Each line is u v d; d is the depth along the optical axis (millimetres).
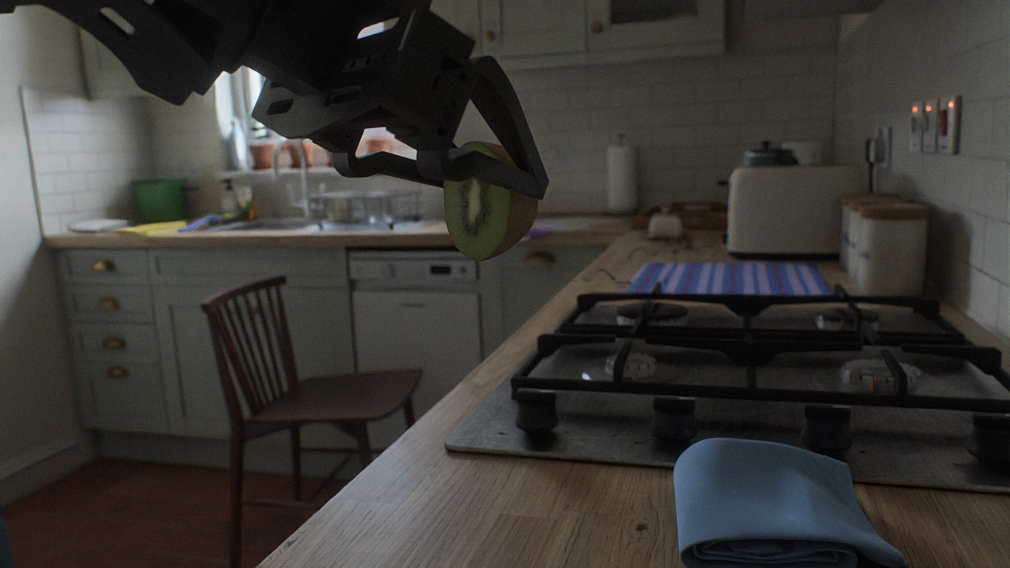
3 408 2661
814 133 2569
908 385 732
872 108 1836
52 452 2834
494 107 326
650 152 2731
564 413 721
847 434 597
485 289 2392
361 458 2037
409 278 2456
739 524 454
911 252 1161
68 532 2457
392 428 2583
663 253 1742
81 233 2831
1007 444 559
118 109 3132
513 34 2476
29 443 2761
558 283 2330
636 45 2368
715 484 498
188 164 3274
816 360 854
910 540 484
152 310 2772
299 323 2617
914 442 620
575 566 471
